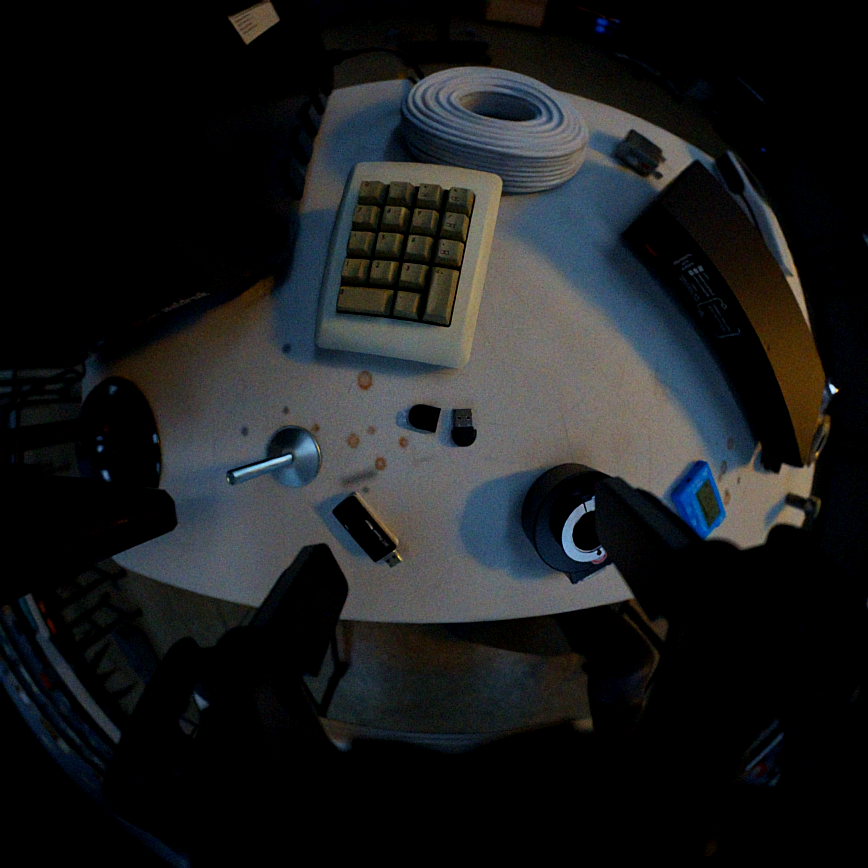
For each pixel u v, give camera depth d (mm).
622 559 65
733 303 130
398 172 138
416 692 1003
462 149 141
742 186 115
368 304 165
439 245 149
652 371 208
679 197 112
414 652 963
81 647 504
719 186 101
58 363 137
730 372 186
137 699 1332
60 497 67
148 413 215
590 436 218
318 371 215
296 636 61
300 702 50
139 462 217
